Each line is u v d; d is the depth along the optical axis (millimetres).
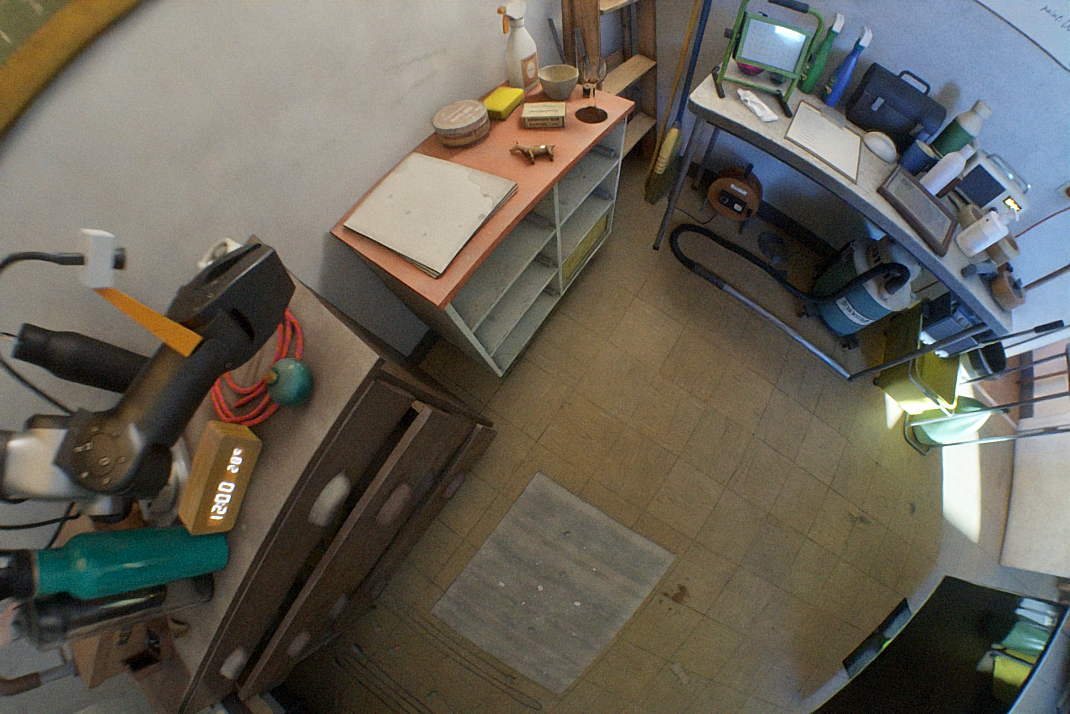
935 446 955
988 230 411
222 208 390
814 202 1141
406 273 571
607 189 1026
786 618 880
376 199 624
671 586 985
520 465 1162
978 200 510
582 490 1121
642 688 855
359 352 372
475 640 957
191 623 260
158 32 159
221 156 340
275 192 466
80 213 189
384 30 420
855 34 515
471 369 1280
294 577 404
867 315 951
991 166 424
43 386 198
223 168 354
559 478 1139
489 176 614
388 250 591
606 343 1275
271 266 263
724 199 1272
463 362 1290
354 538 479
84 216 195
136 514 301
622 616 960
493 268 782
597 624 957
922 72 455
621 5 647
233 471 301
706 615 932
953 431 808
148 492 162
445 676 909
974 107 372
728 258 1356
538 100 711
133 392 156
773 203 1309
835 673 749
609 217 1128
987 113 349
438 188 615
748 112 663
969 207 498
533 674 902
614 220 1446
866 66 569
